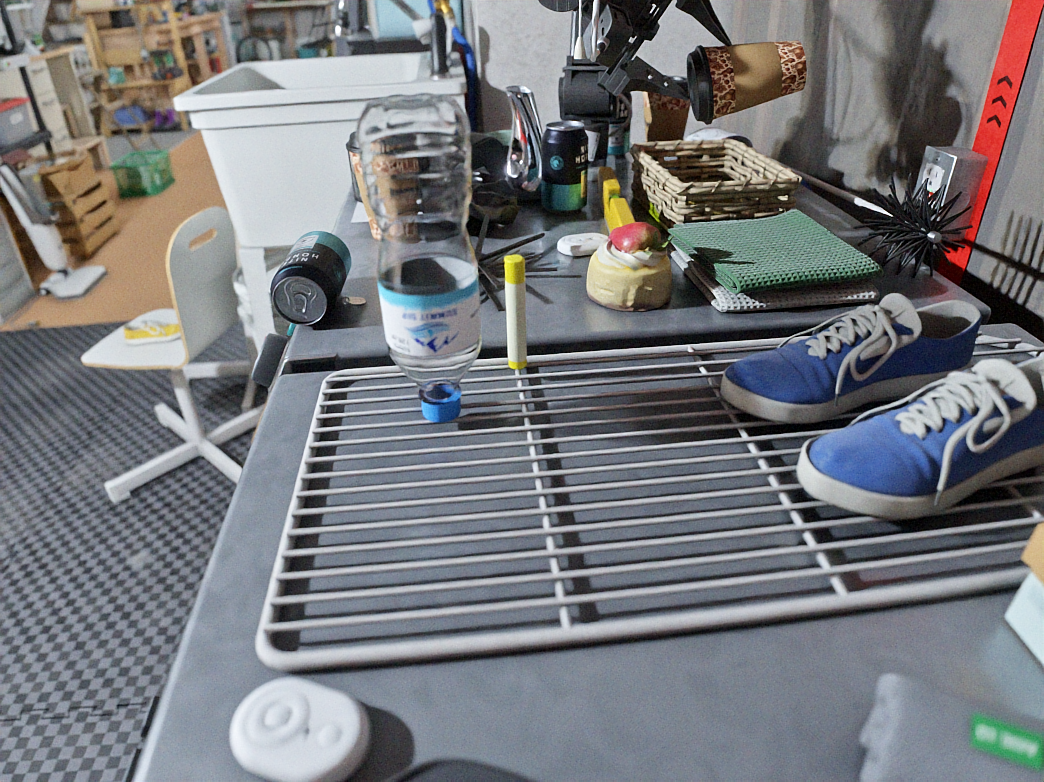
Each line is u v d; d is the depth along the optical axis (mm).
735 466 424
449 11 1504
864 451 364
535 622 328
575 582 349
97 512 1790
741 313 603
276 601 328
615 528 370
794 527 363
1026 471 411
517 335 490
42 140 3773
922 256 650
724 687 295
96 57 6056
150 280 3182
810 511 388
